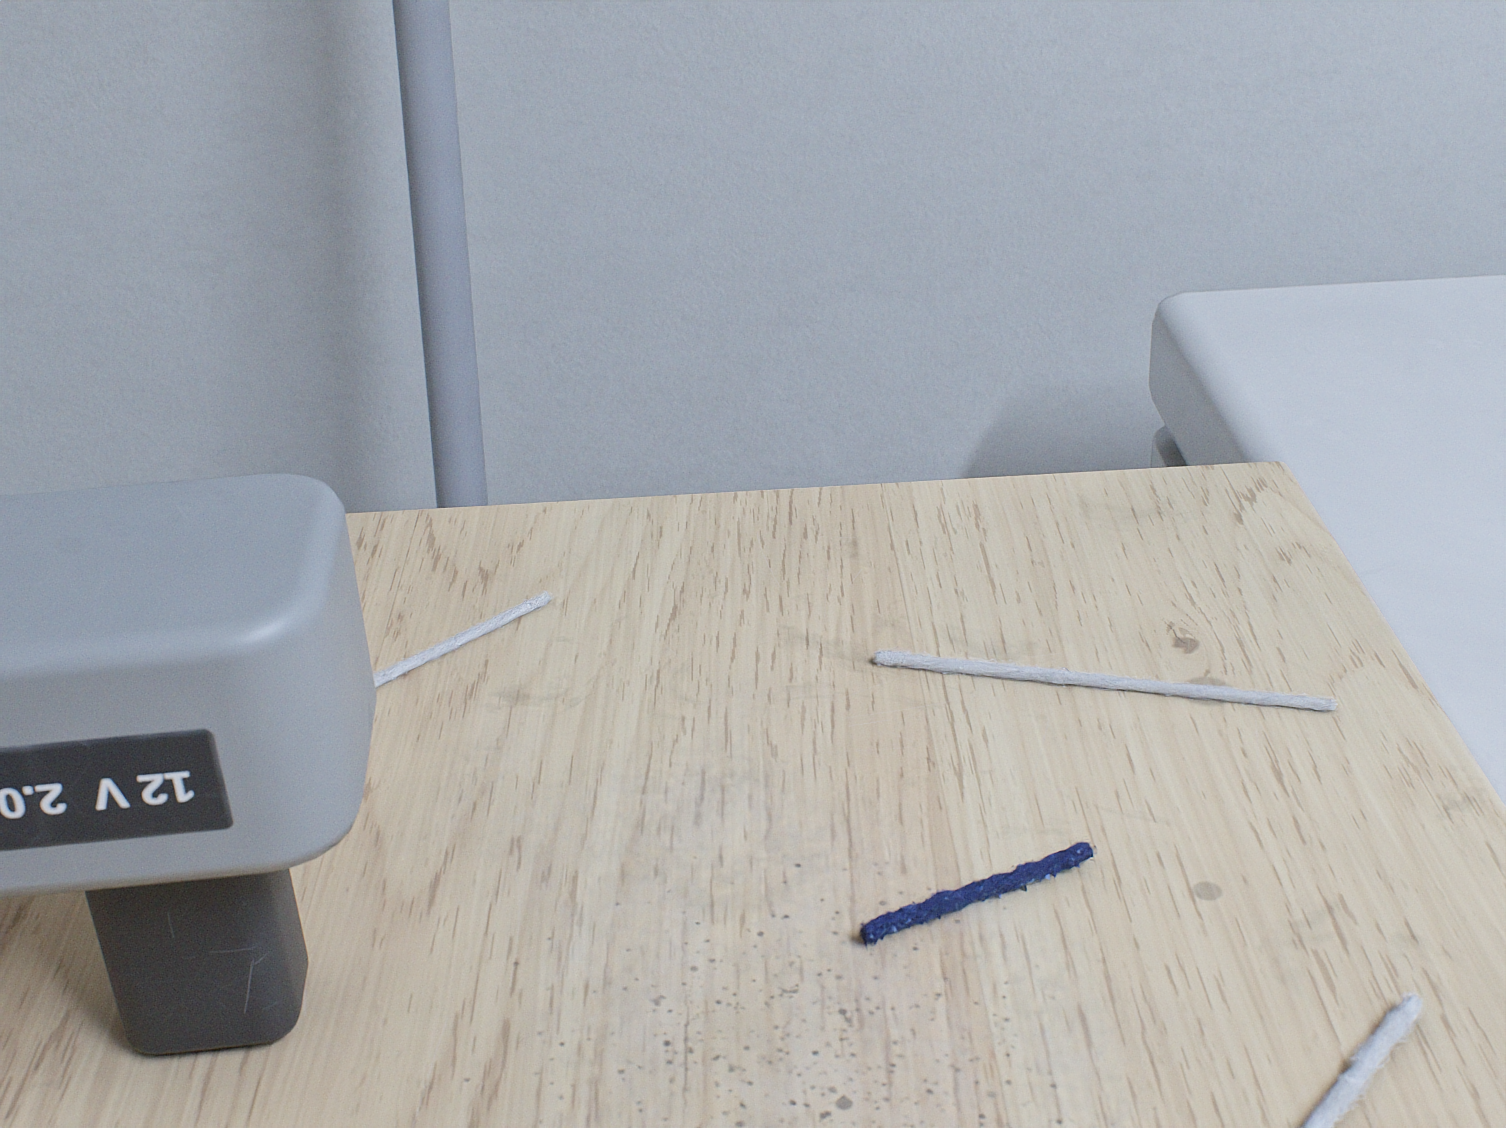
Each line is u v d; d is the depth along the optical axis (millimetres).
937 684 465
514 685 474
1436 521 630
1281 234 931
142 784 308
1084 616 490
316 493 340
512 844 416
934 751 440
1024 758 436
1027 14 876
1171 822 412
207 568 317
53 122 886
